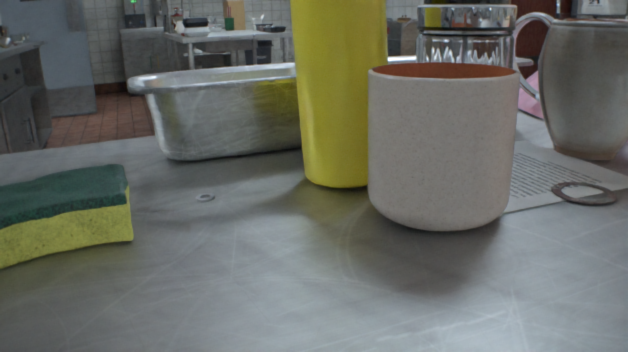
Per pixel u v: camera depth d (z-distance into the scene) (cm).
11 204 23.7
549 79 36.3
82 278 22.0
